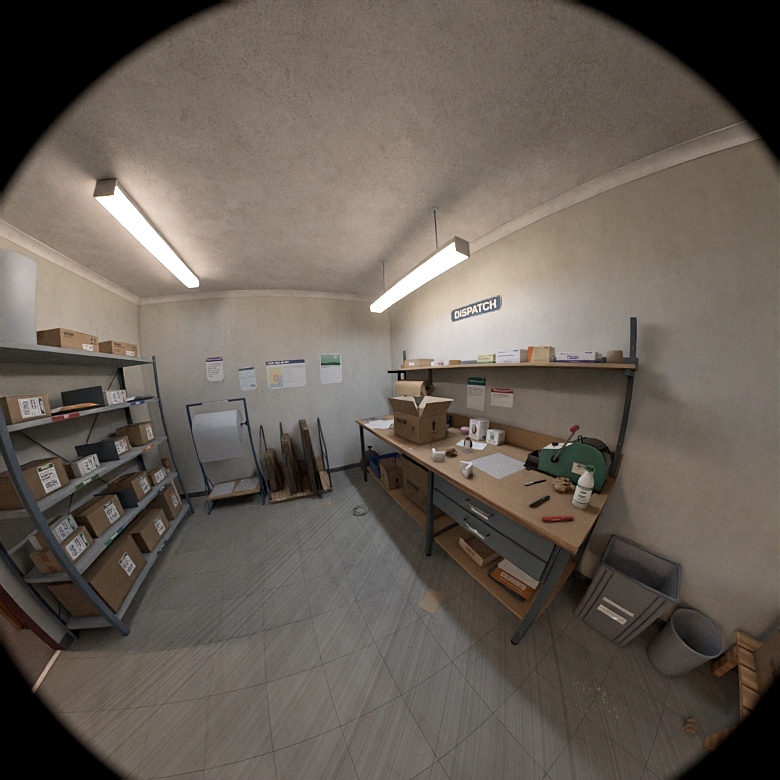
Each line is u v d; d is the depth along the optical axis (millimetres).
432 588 1163
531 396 1316
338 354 2714
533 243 1034
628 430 793
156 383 1372
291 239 1236
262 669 581
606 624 604
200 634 648
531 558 669
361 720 435
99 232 453
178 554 1153
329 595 1098
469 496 978
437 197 927
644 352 676
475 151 579
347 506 2145
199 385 1914
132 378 1361
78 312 654
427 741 356
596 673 451
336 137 505
